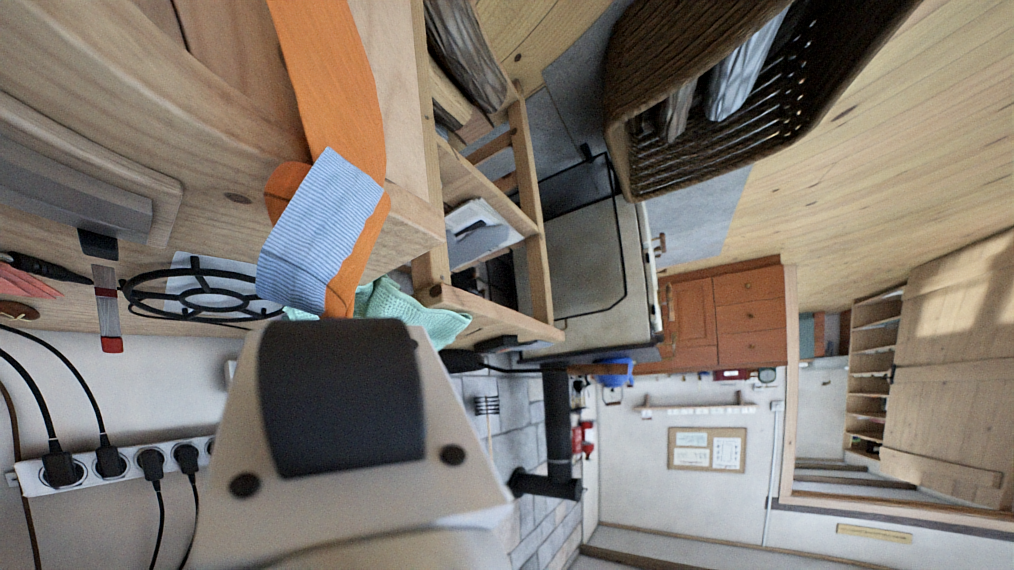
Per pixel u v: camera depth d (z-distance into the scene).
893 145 0.887
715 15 0.423
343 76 0.136
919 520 1.587
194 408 0.490
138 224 0.152
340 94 0.134
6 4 0.092
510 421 1.446
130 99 0.107
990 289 1.595
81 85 0.104
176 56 0.112
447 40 0.448
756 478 2.116
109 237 0.160
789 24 0.526
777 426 1.977
